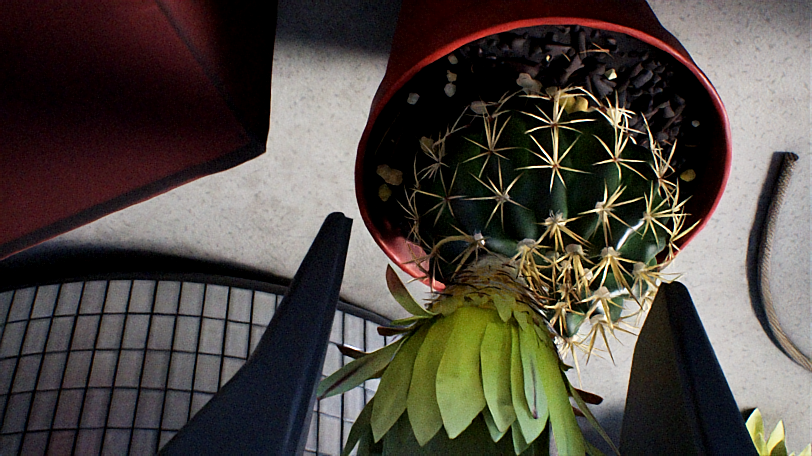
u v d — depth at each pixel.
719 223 0.260
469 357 0.138
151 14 0.162
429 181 0.175
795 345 0.286
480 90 0.177
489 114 0.178
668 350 0.142
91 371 0.234
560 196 0.160
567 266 0.166
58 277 0.256
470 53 0.173
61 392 0.231
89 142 0.176
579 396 0.146
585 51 0.172
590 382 0.293
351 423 0.240
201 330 0.244
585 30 0.170
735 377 0.293
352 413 0.242
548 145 0.162
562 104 0.176
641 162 0.168
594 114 0.170
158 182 0.182
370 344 0.258
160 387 0.233
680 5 0.223
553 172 0.158
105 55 0.166
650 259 0.174
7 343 0.242
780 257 0.267
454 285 0.156
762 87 0.236
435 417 0.133
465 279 0.155
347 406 0.242
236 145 0.177
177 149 0.177
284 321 0.129
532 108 0.179
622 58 0.173
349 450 0.140
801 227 0.261
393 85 0.170
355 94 0.235
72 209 0.185
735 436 0.129
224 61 0.173
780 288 0.273
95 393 0.231
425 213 0.166
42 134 0.175
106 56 0.166
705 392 0.134
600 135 0.165
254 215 0.255
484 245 0.163
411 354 0.144
